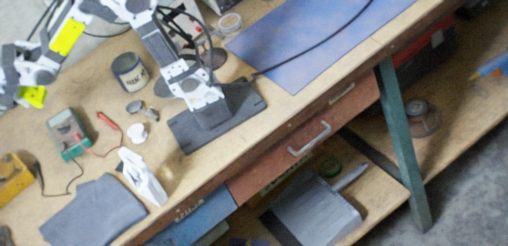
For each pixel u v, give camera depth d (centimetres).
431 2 166.7
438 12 166.9
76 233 154.2
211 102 157.0
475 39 239.2
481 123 216.0
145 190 153.0
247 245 214.0
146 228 150.3
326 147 229.6
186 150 159.4
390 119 187.1
